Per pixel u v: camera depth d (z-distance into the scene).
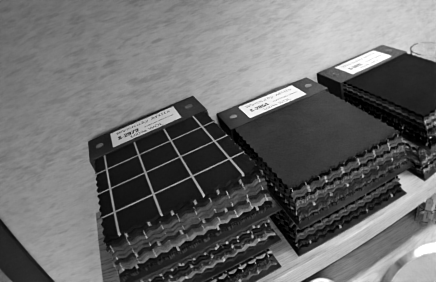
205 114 0.403
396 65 0.471
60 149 0.436
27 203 0.450
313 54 0.520
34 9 0.349
